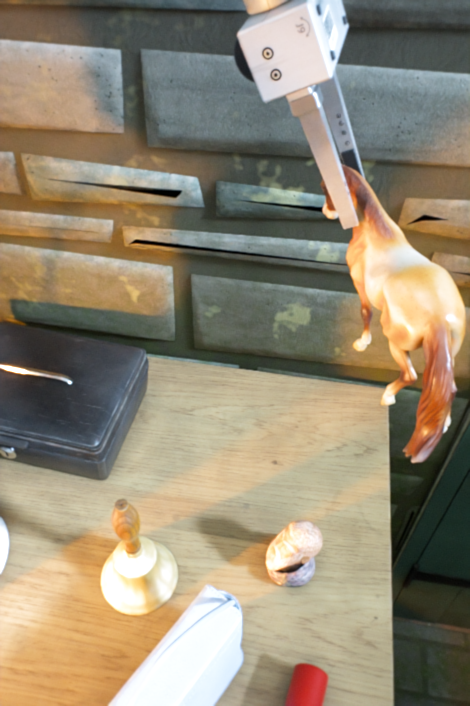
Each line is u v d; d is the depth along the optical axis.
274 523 0.680
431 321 0.378
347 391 0.817
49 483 0.714
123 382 0.720
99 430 0.670
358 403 0.803
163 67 0.567
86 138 0.641
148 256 0.745
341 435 0.766
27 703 0.552
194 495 0.704
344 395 0.812
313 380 0.831
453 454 0.910
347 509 0.693
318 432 0.769
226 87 0.570
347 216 0.442
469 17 0.493
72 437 0.664
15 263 0.784
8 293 0.827
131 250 0.743
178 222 0.700
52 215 0.724
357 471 0.729
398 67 0.535
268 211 0.661
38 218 0.728
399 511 1.074
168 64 0.565
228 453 0.746
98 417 0.681
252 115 0.585
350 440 0.761
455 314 0.382
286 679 0.568
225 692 0.560
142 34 0.553
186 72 0.567
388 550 0.658
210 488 0.711
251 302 0.763
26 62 0.587
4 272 0.799
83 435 0.663
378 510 0.692
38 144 0.657
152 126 0.613
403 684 1.304
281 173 0.630
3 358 0.744
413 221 0.638
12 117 0.633
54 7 0.549
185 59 0.559
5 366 0.725
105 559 0.649
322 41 0.351
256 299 0.758
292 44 0.353
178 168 0.648
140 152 0.642
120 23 0.549
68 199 0.696
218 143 0.613
